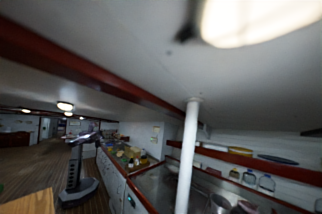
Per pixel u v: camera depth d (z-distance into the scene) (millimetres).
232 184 797
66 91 485
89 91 449
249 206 618
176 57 187
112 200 1174
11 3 125
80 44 180
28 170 1988
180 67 215
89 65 223
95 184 1455
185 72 230
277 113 444
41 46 168
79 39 169
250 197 710
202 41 110
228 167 1003
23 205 580
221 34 94
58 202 1203
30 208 564
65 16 134
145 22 131
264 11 69
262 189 709
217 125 1026
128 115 1215
